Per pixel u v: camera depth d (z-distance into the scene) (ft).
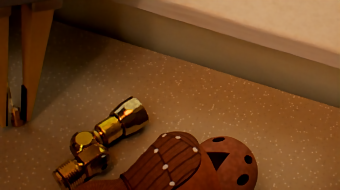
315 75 2.084
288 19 1.966
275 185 1.826
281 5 2.008
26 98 1.832
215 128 1.943
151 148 1.615
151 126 1.921
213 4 1.974
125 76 2.047
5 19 1.665
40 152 1.813
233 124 1.962
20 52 2.067
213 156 1.759
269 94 2.064
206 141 1.677
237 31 1.960
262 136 1.942
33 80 1.809
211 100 2.018
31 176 1.756
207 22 1.973
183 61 2.122
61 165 1.727
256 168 1.678
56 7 1.726
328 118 2.022
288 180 1.843
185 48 2.177
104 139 1.815
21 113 1.870
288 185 1.831
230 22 1.947
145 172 1.543
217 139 1.688
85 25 2.248
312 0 2.042
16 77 1.993
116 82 2.025
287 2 2.021
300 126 1.986
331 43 1.913
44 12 1.724
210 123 1.954
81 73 2.035
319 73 2.073
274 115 2.005
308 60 2.053
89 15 2.212
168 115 1.957
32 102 1.844
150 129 1.913
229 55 2.139
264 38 1.947
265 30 1.930
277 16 1.970
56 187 1.741
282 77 2.131
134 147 1.861
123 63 2.085
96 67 2.059
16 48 2.077
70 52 2.092
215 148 1.640
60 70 2.033
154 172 1.536
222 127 1.949
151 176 1.530
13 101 1.927
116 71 2.057
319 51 1.916
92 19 2.220
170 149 1.586
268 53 2.083
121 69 2.066
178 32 2.141
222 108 2.001
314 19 1.980
